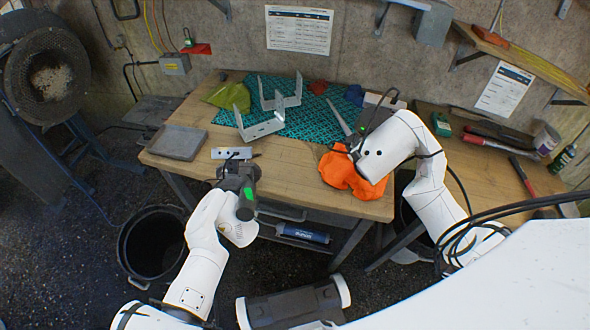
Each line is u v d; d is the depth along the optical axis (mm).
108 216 1447
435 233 309
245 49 977
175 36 984
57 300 968
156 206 1083
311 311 982
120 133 1896
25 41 543
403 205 1307
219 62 1063
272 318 956
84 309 984
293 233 1170
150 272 1069
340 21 781
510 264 54
